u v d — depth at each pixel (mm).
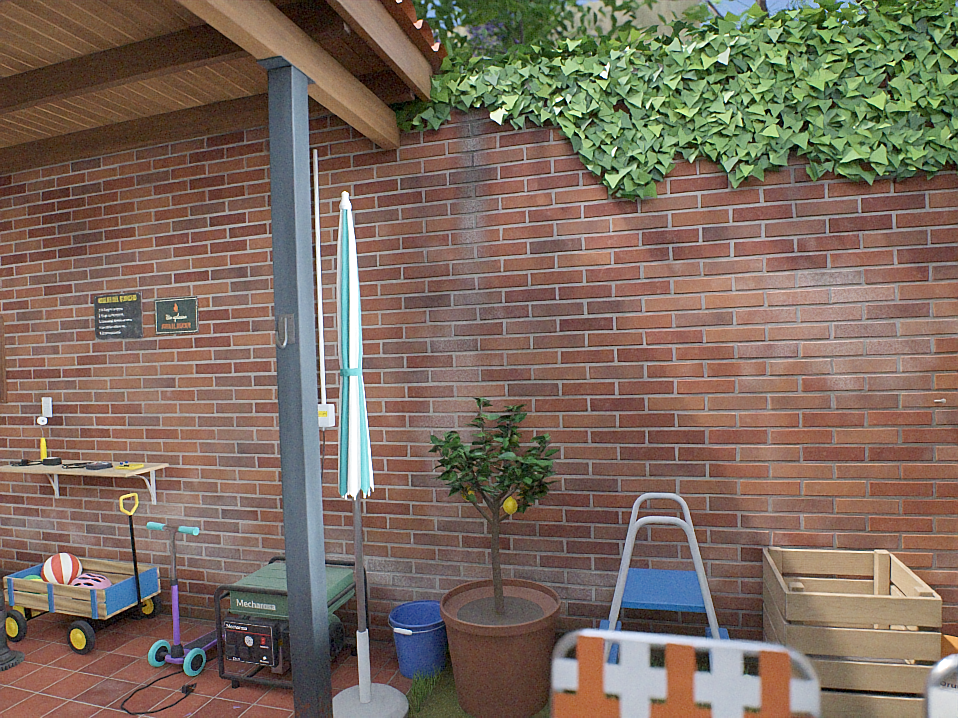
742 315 2550
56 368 3603
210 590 3328
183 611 3386
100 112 3043
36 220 3623
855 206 2418
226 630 2651
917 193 2359
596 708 1110
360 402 2337
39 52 2407
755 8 2480
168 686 2644
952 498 2351
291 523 2078
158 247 3372
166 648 2859
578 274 2734
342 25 2128
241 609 2656
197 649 2754
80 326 3539
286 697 2549
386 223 2988
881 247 2401
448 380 2914
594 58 2653
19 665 2826
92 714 2420
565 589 2786
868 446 2431
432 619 2883
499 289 2841
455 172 2878
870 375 2425
